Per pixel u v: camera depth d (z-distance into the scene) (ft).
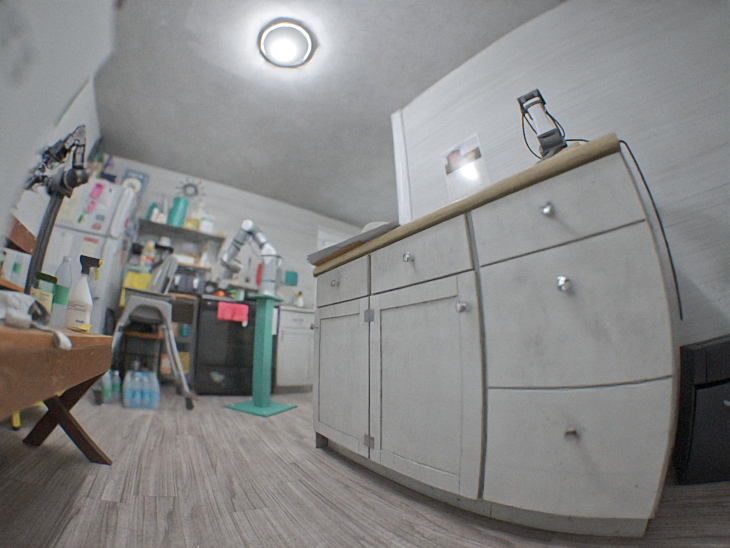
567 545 0.900
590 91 2.724
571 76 2.967
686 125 1.483
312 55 4.968
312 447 3.643
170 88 5.087
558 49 3.090
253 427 4.345
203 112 6.211
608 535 0.770
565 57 3.002
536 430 1.401
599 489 0.902
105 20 0.299
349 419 3.030
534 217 1.720
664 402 0.780
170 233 8.165
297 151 8.394
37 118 0.249
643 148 2.135
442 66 5.203
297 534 1.504
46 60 0.183
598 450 1.024
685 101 1.393
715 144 1.142
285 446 3.584
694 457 0.735
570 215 1.496
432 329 2.341
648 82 1.843
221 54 4.499
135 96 4.926
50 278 1.178
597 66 2.532
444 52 4.803
